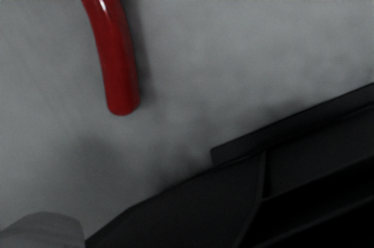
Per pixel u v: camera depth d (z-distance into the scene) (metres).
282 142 0.098
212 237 0.061
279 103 0.102
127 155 0.099
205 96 0.098
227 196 0.075
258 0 0.095
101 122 0.096
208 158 0.102
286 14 0.096
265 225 0.063
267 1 0.095
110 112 0.095
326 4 0.097
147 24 0.092
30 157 0.095
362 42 0.101
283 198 0.065
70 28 0.089
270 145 0.098
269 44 0.098
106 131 0.096
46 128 0.094
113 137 0.097
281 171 0.083
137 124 0.097
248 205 0.071
